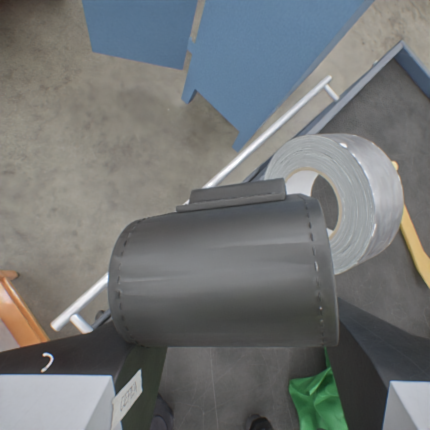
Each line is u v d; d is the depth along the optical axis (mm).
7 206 1038
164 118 1294
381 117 479
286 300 62
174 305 68
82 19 1280
